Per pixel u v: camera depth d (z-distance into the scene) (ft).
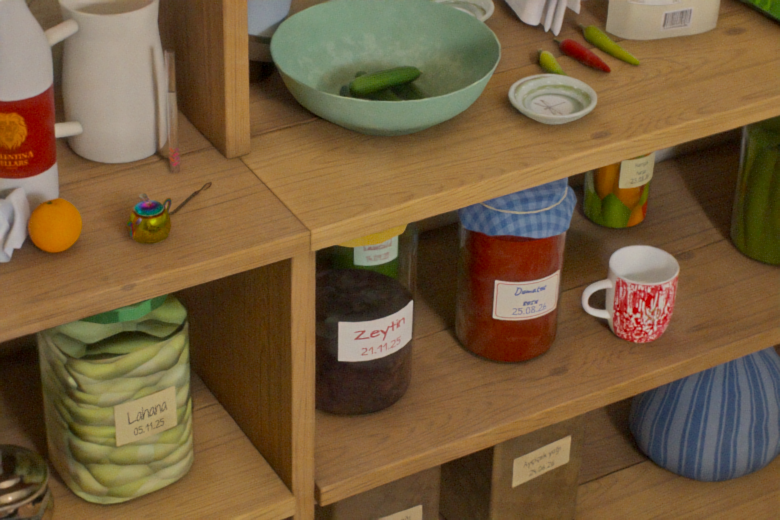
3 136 5.985
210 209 6.238
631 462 8.691
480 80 6.496
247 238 6.096
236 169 6.454
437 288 7.860
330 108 6.462
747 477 8.615
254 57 6.884
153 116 6.429
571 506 8.266
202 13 6.356
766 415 8.446
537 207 7.047
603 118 6.799
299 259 6.242
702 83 7.034
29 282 5.865
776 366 8.466
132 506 6.687
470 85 6.463
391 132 6.551
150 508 6.680
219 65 6.342
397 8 7.037
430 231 8.223
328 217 6.211
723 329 7.652
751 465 8.557
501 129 6.718
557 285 7.302
